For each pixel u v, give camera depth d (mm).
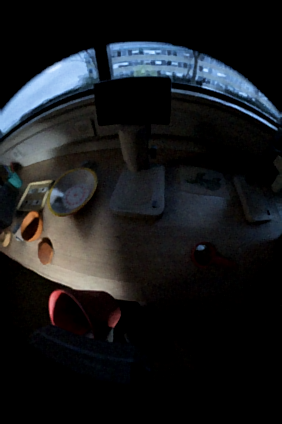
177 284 281
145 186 382
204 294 259
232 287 253
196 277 284
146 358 55
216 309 735
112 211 367
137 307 678
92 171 413
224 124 311
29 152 465
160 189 375
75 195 422
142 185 385
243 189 365
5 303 645
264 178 439
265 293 672
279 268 235
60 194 418
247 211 330
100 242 345
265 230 316
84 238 352
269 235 304
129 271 305
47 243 347
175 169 459
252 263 273
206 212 369
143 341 558
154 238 343
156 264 310
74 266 313
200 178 433
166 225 358
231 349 378
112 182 444
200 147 491
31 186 484
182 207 381
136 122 176
